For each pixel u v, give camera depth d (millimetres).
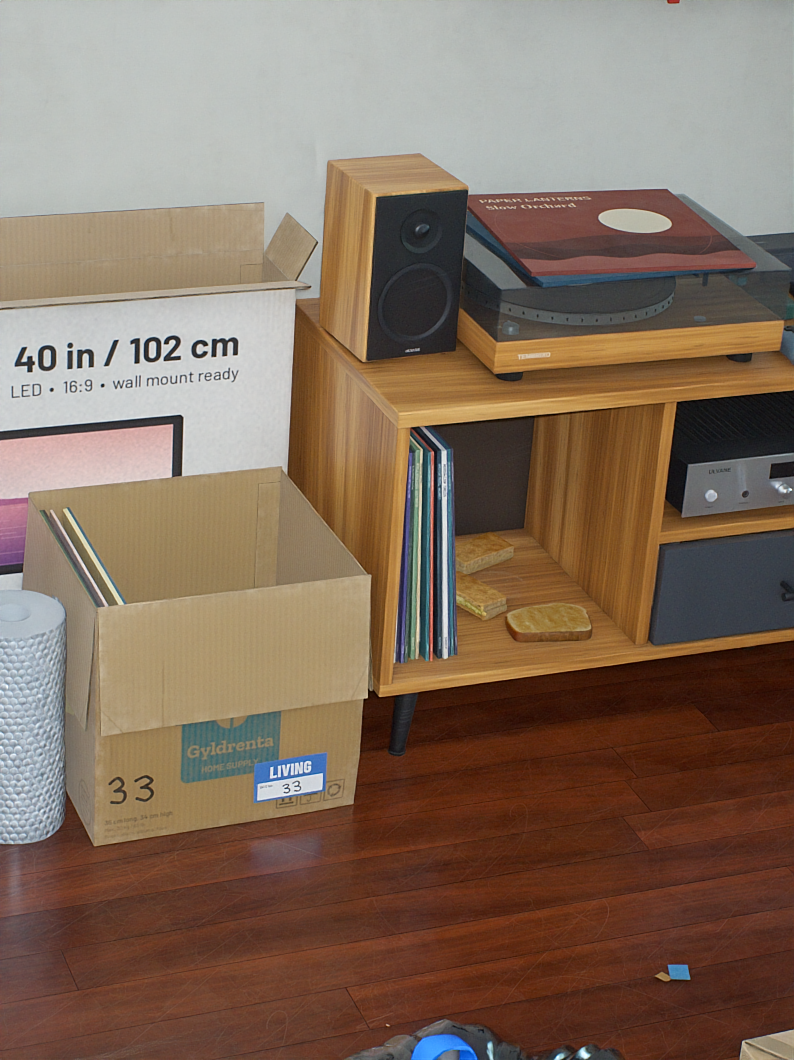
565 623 3380
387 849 3124
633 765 3352
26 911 2951
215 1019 2784
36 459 3234
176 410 3279
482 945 2948
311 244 3262
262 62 3298
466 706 3470
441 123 3436
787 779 3345
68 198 3280
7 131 3208
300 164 3383
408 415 3047
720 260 3185
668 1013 2849
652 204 3382
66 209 3286
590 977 2903
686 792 3297
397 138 3421
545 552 3613
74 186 3276
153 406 3263
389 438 3086
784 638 3440
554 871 3103
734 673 3611
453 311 3195
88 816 3094
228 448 3334
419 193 3102
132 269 3312
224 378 3284
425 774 3296
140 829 3100
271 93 3322
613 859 3137
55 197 3272
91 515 3267
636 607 3351
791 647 3697
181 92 3274
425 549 3215
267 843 3119
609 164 3565
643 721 3464
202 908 2980
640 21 3482
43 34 3169
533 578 3533
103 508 3269
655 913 3033
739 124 3617
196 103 3288
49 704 3016
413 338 3184
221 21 3251
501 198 3363
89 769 3060
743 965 2945
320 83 3342
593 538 3457
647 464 3274
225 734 3086
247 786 3134
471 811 3219
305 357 3359
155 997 2814
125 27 3206
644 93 3535
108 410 3241
